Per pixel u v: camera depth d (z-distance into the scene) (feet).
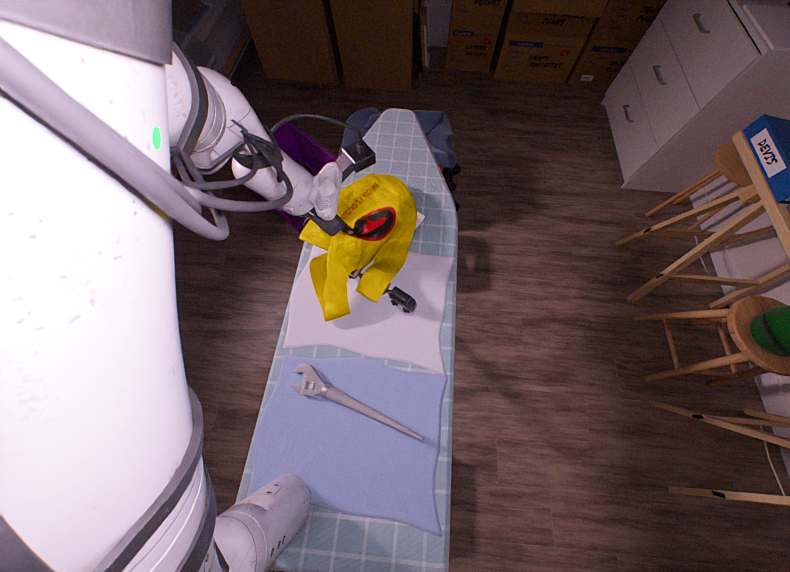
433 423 1.768
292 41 6.076
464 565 3.630
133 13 0.171
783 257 4.341
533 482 3.980
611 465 4.070
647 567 3.645
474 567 3.624
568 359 4.629
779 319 3.231
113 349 0.226
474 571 3.609
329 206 1.398
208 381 4.433
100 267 0.195
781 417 3.929
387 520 1.582
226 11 6.047
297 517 1.407
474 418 4.280
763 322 3.331
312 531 1.559
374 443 1.722
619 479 4.006
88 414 0.224
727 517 3.855
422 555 1.526
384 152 2.620
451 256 2.217
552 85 7.225
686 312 4.064
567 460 4.087
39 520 0.227
